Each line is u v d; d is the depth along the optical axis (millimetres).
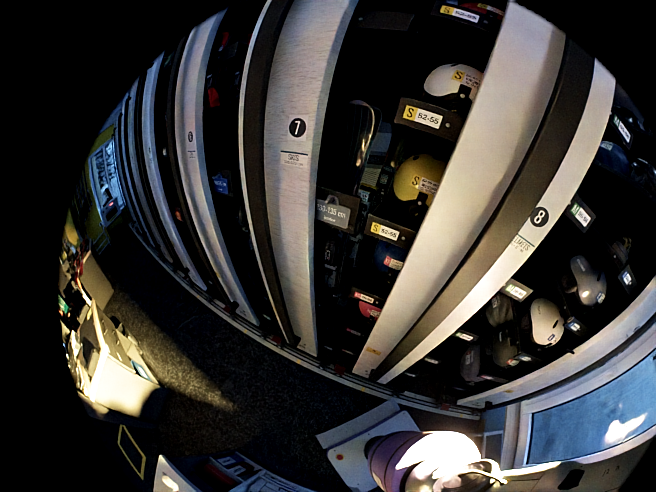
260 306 1355
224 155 565
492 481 172
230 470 467
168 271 1371
